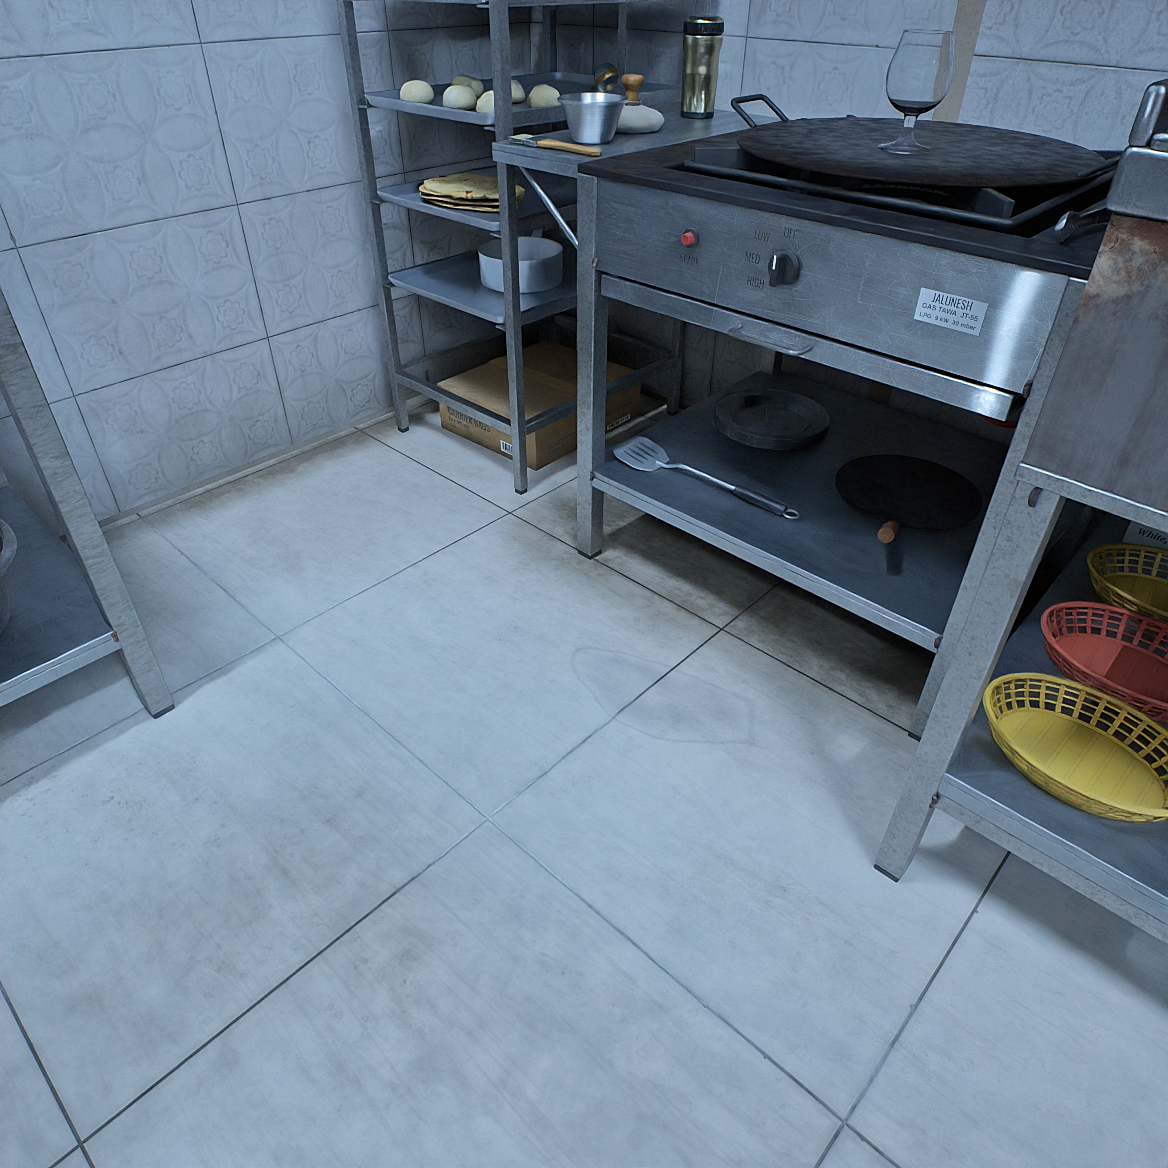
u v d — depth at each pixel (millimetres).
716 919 1108
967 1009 1012
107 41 1489
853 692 1451
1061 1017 1004
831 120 1456
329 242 1979
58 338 1639
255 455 2076
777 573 1410
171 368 1830
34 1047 969
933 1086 942
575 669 1494
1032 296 948
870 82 1630
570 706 1421
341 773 1302
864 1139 899
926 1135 902
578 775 1302
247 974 1043
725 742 1358
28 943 1072
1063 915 1113
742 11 1739
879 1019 1003
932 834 1216
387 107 1694
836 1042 982
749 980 1042
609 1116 918
